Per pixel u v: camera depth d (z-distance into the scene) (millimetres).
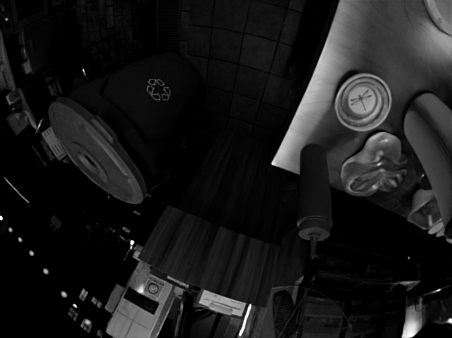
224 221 891
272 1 634
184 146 1714
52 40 747
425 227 235
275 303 795
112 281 2918
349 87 195
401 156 210
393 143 200
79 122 477
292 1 599
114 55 1144
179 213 749
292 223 1855
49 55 805
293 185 1591
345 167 290
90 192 3431
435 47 71
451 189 72
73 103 455
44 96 575
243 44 870
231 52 929
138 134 639
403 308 870
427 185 179
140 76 727
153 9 808
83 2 739
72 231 3207
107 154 569
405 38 103
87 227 3400
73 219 3552
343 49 170
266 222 915
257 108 1161
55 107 477
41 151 1382
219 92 1164
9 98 757
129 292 1084
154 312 1025
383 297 1034
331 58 187
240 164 1162
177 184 1550
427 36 72
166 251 633
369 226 1365
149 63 828
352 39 154
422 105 135
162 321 1294
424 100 129
